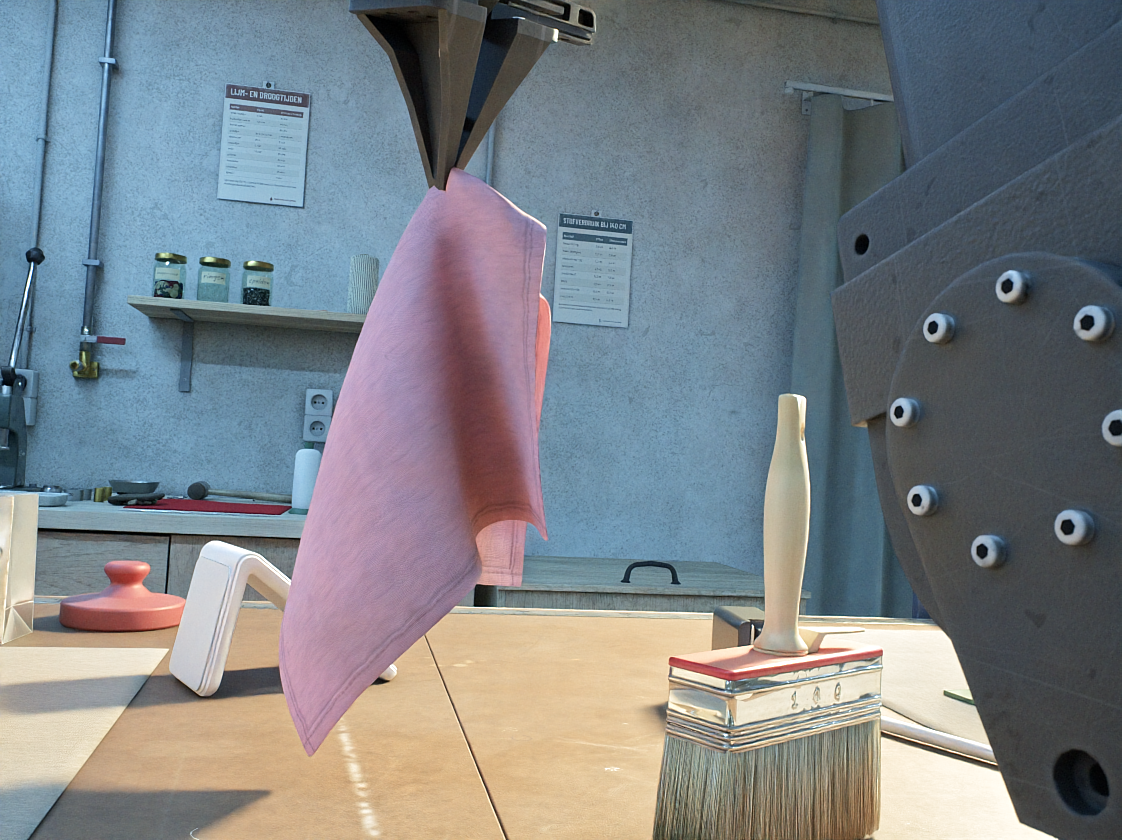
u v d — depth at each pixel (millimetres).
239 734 499
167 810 392
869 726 406
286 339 2577
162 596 790
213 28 2566
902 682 714
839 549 2783
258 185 2570
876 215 138
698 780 353
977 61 131
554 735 530
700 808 350
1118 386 93
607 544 2731
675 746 363
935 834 414
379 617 414
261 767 450
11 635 690
